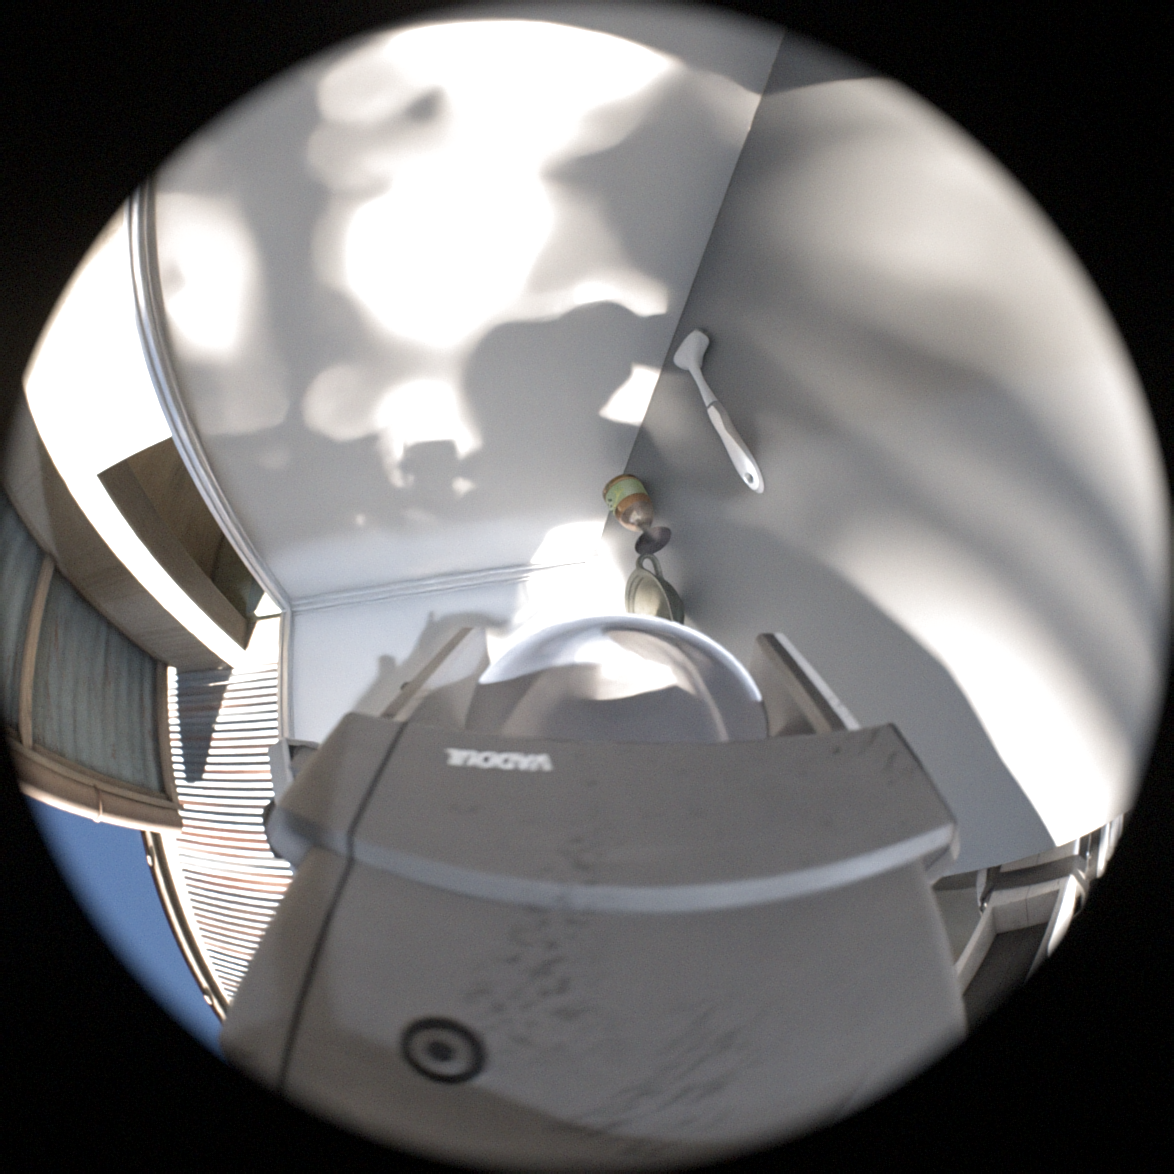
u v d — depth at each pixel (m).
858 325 0.240
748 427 0.423
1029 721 0.134
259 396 0.370
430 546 0.773
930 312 0.164
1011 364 0.113
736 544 0.487
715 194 0.305
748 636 0.487
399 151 0.182
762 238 0.294
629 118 0.199
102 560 0.434
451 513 0.715
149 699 0.760
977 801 0.168
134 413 0.293
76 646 0.387
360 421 0.484
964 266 0.108
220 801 0.805
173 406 0.274
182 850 0.610
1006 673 0.163
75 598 0.416
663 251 0.384
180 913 0.433
